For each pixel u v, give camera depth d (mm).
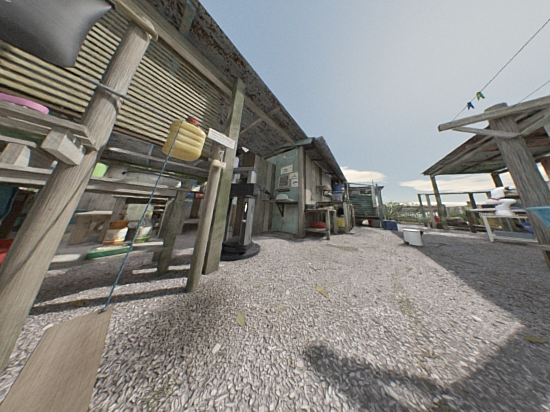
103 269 768
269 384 282
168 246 754
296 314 475
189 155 574
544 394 279
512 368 325
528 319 484
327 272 814
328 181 4111
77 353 234
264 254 1111
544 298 614
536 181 716
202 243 645
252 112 1593
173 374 294
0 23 274
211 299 539
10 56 420
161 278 684
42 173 477
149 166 3574
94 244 1253
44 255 331
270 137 2153
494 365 331
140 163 3484
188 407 246
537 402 267
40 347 231
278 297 566
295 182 2292
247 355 337
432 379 298
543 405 262
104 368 300
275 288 630
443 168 3112
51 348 233
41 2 305
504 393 279
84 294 549
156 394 262
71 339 249
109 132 445
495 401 266
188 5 723
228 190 919
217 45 929
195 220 4030
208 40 909
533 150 2154
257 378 291
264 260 978
